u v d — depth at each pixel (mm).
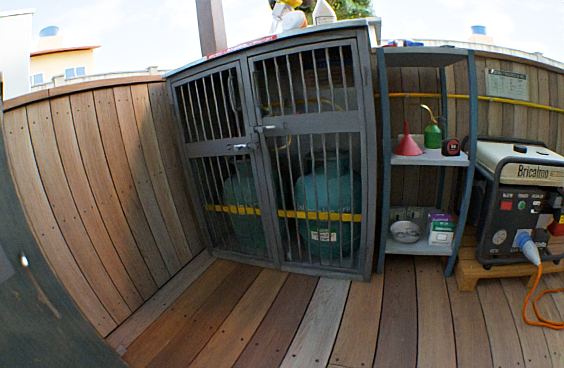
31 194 468
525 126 737
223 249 1190
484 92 804
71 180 617
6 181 185
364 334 662
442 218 832
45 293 213
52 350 211
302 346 664
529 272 520
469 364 410
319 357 612
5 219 182
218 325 785
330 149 1095
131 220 871
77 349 262
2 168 176
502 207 555
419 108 1002
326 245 1018
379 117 1110
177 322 800
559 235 562
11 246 188
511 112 759
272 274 1048
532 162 449
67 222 600
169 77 901
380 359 554
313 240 1024
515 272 556
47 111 495
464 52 491
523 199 511
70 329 263
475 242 803
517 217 539
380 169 1212
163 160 1031
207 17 1222
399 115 1061
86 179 676
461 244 823
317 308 816
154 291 962
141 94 875
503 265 617
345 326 712
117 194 810
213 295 948
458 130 948
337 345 644
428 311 670
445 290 732
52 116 519
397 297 779
